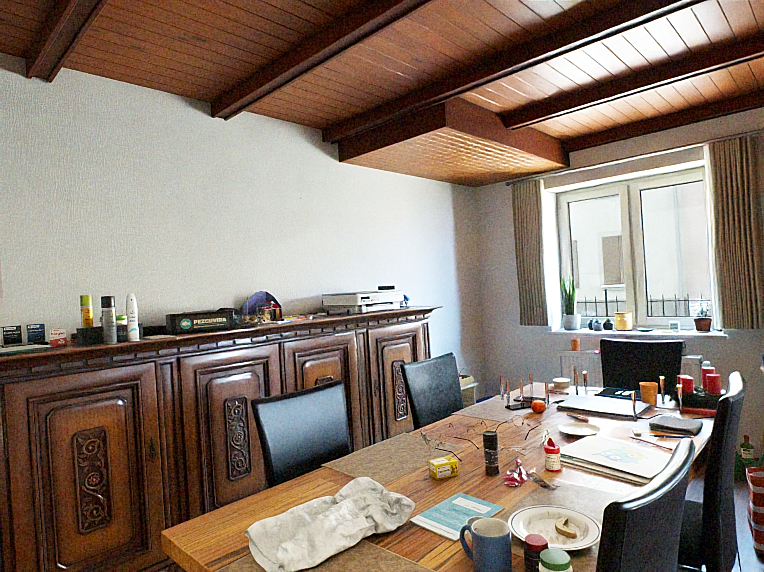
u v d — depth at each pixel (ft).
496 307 15.004
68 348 5.884
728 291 10.580
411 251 13.014
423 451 5.710
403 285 12.717
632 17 6.379
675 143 11.446
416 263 13.142
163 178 8.331
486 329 15.286
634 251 12.883
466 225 14.966
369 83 8.604
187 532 4.081
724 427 4.715
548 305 13.533
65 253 7.225
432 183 13.819
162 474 6.714
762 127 10.292
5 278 6.688
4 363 5.417
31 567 5.563
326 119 10.282
